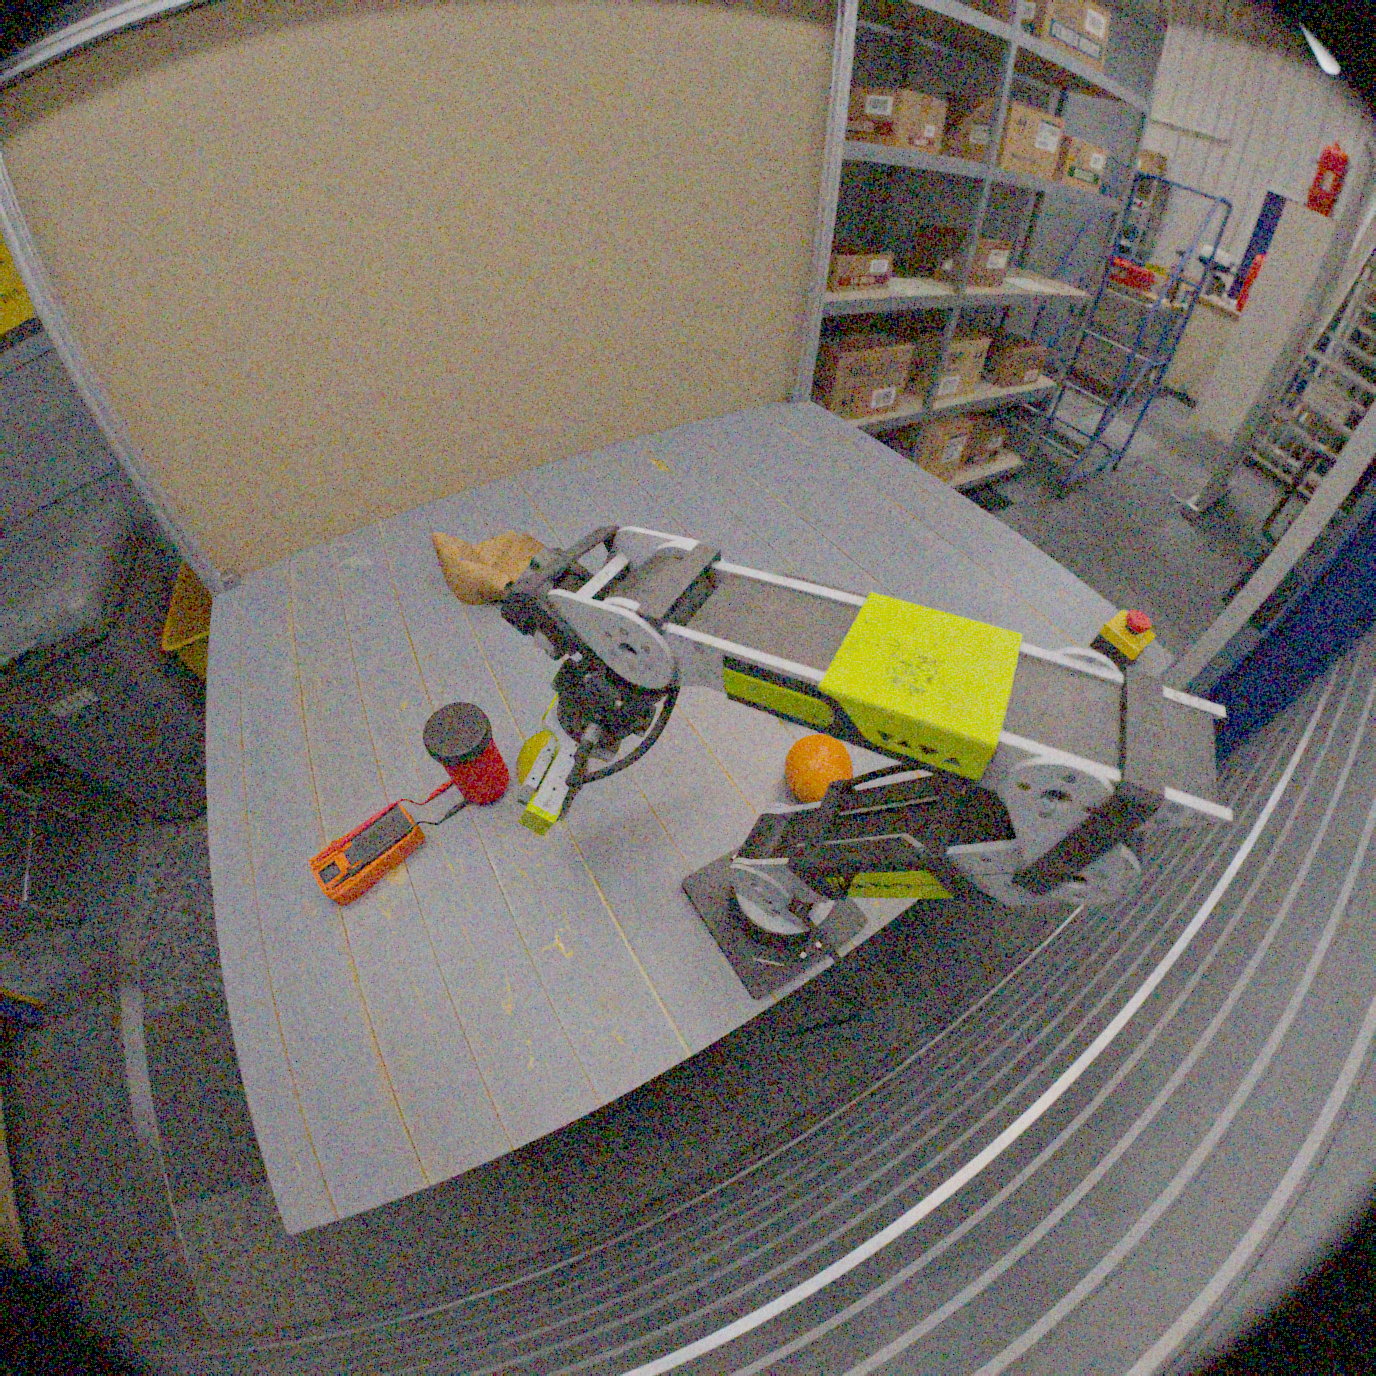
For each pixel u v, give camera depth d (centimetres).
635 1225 75.9
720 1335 30.5
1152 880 80.1
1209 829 75.9
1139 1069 33.4
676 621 27.6
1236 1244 11.3
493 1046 45.9
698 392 117.4
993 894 26.6
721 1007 48.5
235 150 48.4
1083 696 20.3
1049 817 20.0
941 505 101.2
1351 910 25.0
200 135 44.4
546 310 88.8
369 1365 39.4
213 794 62.4
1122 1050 38.6
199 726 121.2
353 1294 70.6
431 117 58.3
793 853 38.1
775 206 93.0
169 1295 59.3
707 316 104.8
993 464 246.2
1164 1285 12.3
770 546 92.5
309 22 40.9
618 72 64.0
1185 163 377.8
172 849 136.0
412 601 85.1
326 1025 45.9
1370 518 68.0
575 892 56.1
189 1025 104.8
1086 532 231.8
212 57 37.9
